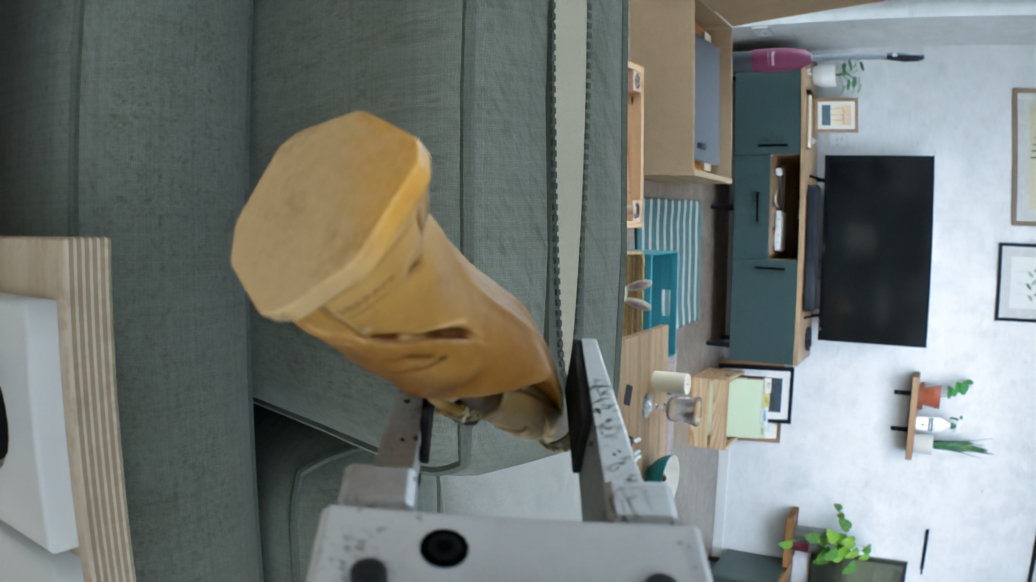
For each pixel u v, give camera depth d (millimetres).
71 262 226
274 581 499
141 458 395
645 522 147
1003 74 3532
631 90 2792
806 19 3475
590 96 375
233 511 449
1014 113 3506
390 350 149
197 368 422
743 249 3881
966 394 3747
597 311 396
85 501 232
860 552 4074
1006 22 3121
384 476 149
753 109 3798
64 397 231
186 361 415
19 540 243
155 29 384
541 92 360
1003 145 3567
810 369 4170
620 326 419
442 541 129
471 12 334
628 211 2399
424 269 144
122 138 378
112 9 369
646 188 3205
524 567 127
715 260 4143
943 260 3770
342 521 131
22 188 388
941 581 3844
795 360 3783
